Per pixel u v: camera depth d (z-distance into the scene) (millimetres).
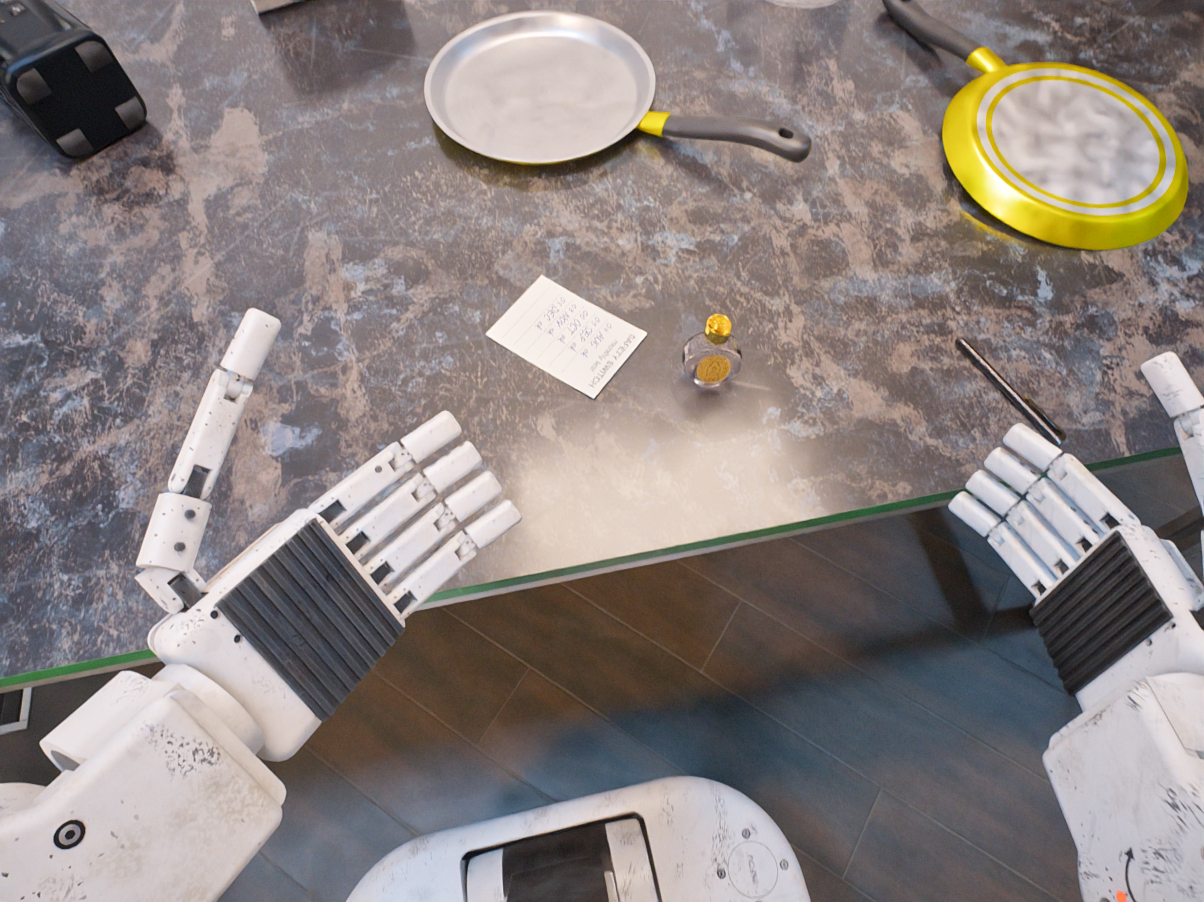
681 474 538
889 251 637
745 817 816
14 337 595
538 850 812
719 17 790
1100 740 323
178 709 255
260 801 268
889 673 1259
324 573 345
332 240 643
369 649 354
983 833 1146
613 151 694
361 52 763
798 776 1184
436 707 1234
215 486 533
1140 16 790
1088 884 311
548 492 531
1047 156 654
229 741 270
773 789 1176
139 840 238
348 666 345
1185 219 654
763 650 1277
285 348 590
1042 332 597
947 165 686
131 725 245
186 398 568
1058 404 565
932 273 625
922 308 608
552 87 733
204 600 311
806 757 1198
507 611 1309
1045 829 1149
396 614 371
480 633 1291
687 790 830
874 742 1208
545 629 1295
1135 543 386
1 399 568
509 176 679
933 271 626
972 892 1110
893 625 1297
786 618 1303
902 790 1175
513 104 722
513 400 567
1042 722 1222
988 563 1350
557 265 630
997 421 558
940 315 605
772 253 636
